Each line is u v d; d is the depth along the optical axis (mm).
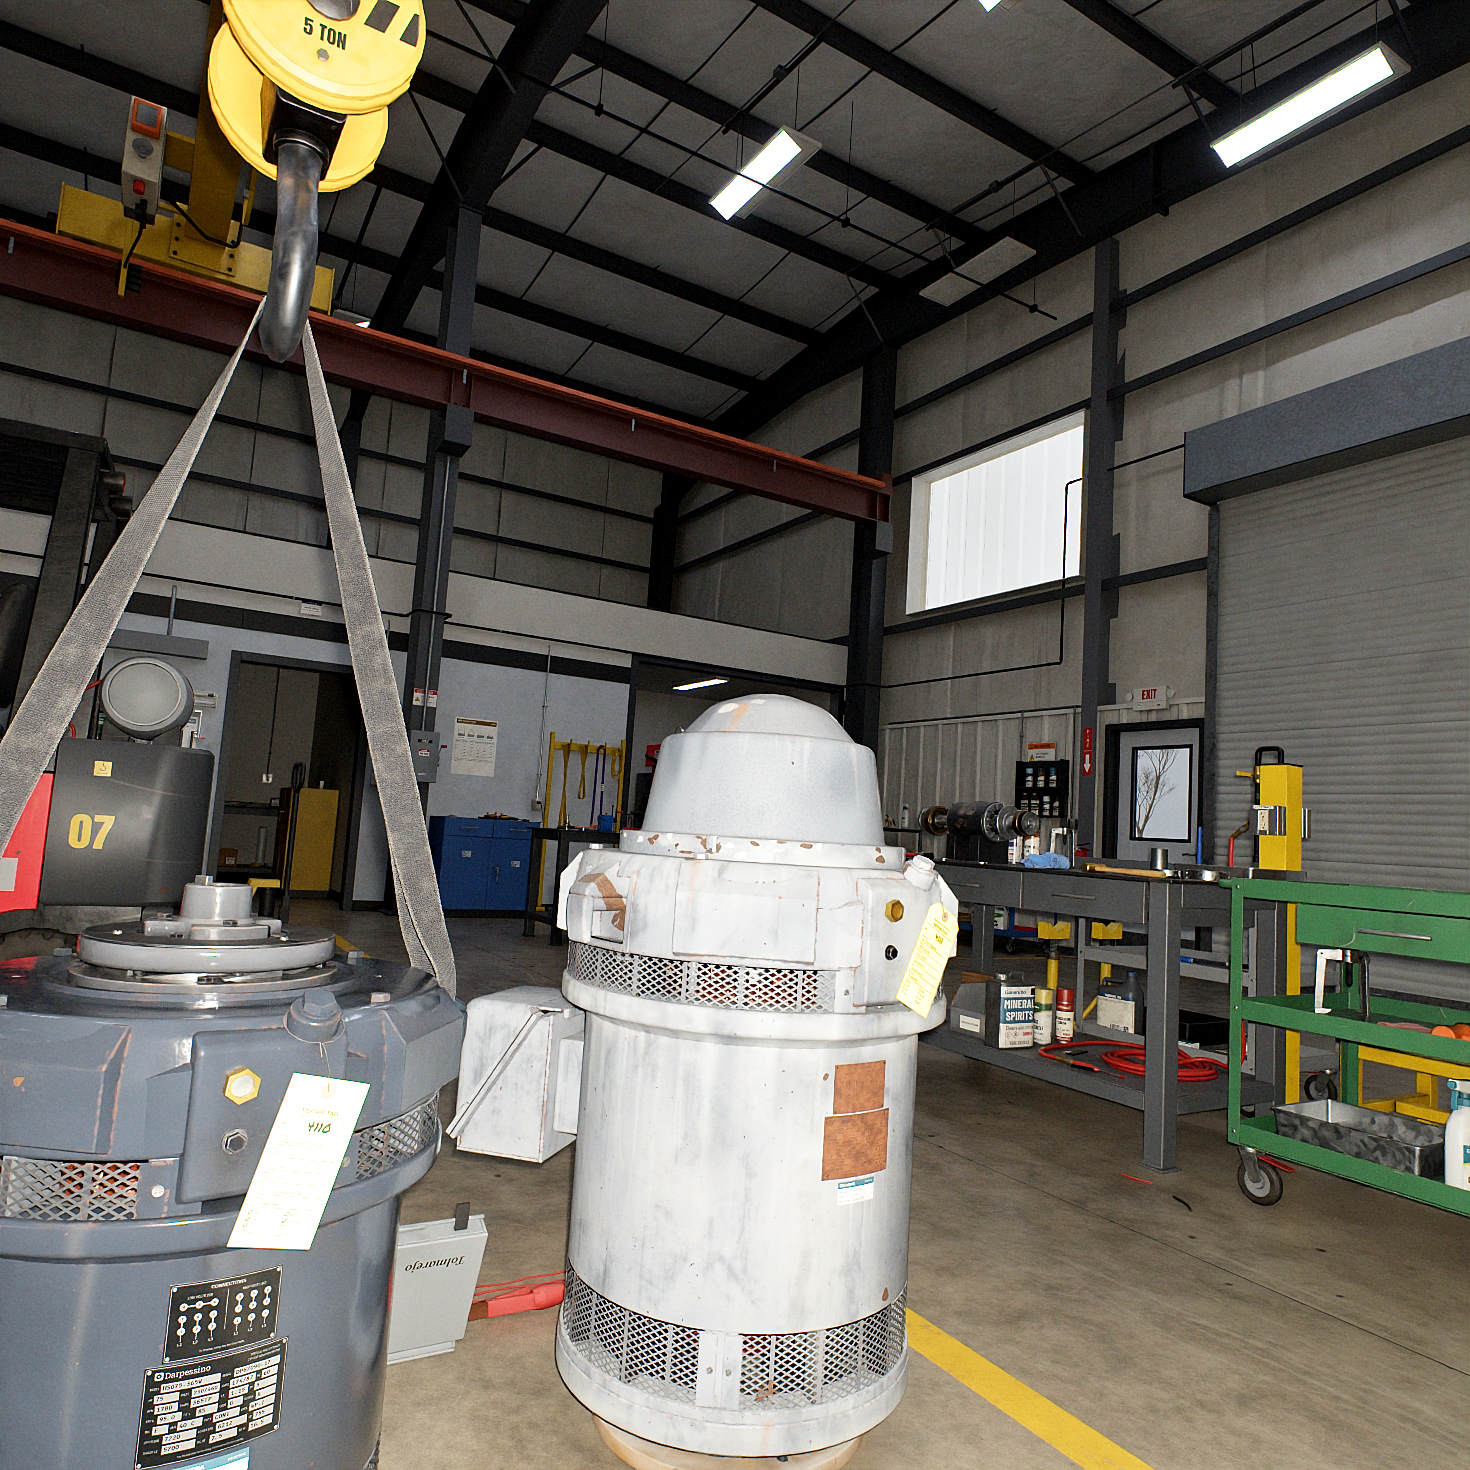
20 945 3391
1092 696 9456
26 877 3404
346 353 8941
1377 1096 4282
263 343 1257
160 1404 936
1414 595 7207
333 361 8881
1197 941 8382
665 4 8452
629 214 11673
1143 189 9437
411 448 15706
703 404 16009
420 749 9159
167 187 11314
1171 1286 2237
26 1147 901
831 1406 1421
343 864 9425
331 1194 1007
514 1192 2549
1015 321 11215
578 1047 1712
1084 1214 2651
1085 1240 2472
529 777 10249
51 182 11312
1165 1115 3064
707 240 12087
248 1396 979
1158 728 9024
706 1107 1438
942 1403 1708
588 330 13918
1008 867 3638
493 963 6534
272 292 1198
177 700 3892
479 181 9445
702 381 15317
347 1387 1078
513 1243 2242
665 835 1557
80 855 3478
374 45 1206
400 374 9178
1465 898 2419
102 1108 896
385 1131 1074
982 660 11068
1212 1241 2519
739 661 11623
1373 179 7807
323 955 1179
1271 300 8591
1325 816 7544
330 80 1182
